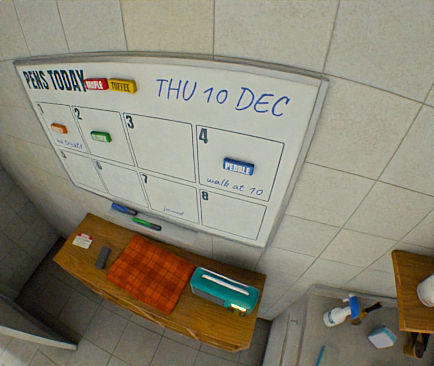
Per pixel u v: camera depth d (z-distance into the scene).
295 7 0.282
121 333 1.424
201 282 0.758
